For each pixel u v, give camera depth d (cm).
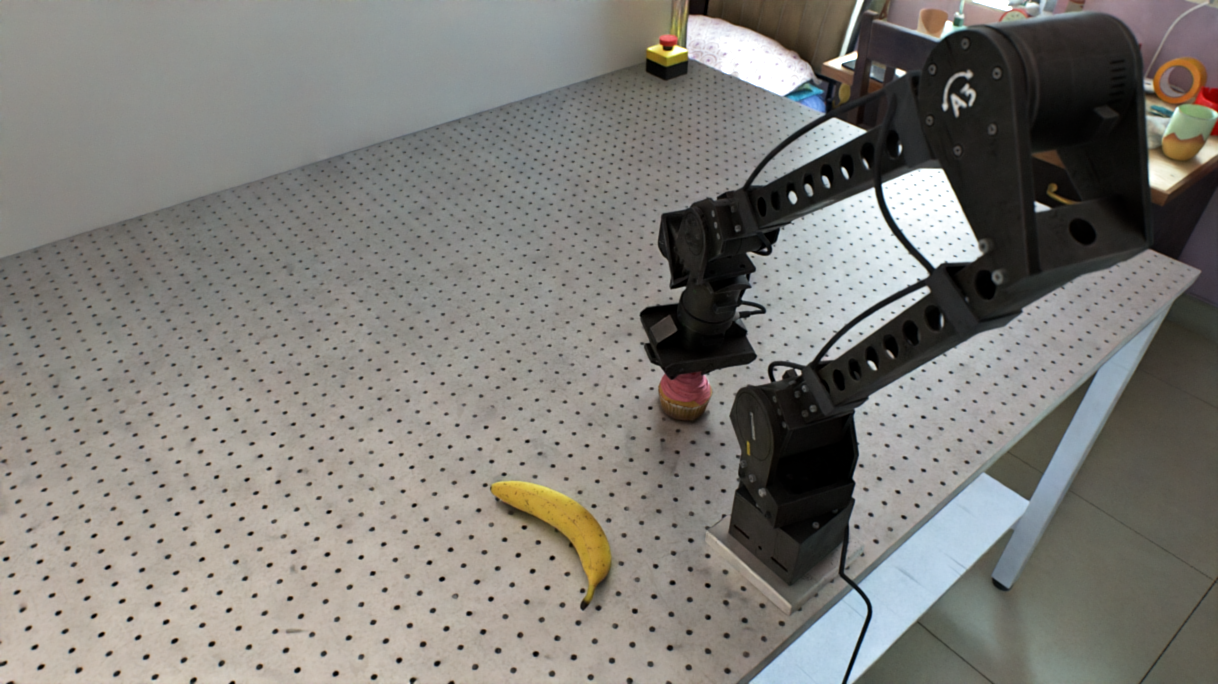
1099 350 111.4
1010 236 41.3
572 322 114.3
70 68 117.8
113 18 118.2
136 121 126.8
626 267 125.1
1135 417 221.0
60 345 108.7
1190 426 218.7
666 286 121.3
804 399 70.9
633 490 91.1
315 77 141.6
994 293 51.7
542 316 115.2
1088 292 121.8
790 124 165.3
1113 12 233.7
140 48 122.3
